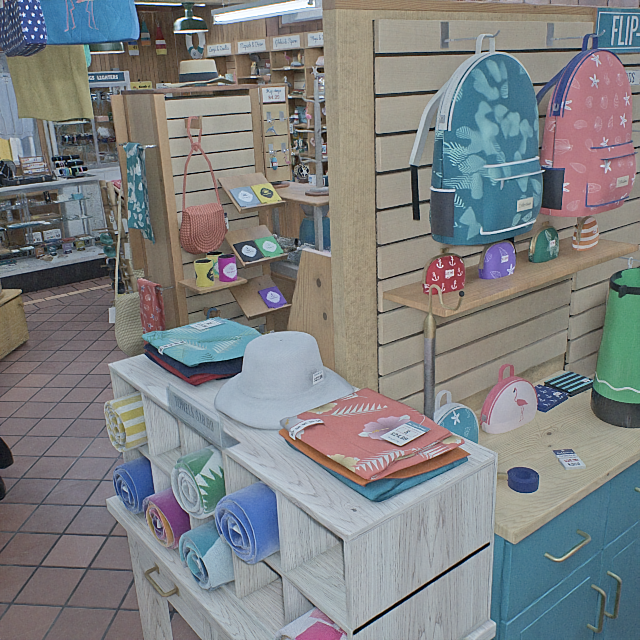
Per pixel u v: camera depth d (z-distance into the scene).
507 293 1.485
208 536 1.385
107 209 5.382
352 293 1.481
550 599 1.549
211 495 1.299
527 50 1.636
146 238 3.073
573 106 1.523
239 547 1.225
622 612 1.826
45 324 5.487
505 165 1.357
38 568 2.711
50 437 3.716
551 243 1.673
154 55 8.263
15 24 2.319
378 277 1.505
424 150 1.485
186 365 1.517
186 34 8.027
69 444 3.634
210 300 3.152
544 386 1.943
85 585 2.605
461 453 1.173
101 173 7.880
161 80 8.388
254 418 1.319
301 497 1.097
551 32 1.654
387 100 1.388
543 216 1.814
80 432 3.754
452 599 1.216
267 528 1.178
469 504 1.178
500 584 1.435
